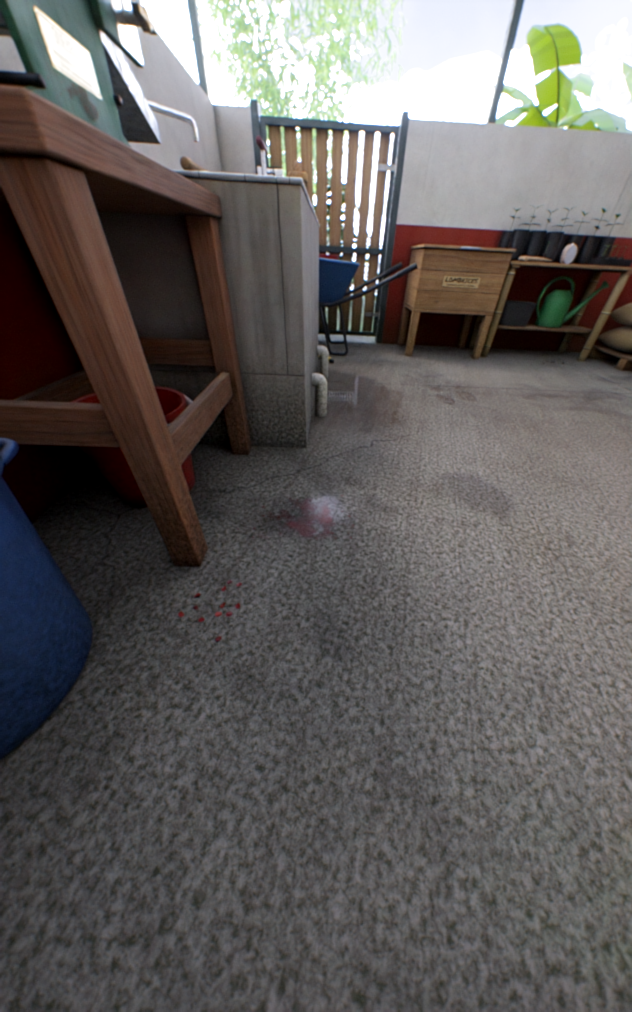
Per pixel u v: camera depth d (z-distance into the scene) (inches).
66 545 29.07
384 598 25.98
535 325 98.43
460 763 17.56
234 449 42.97
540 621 24.91
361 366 83.19
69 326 15.53
